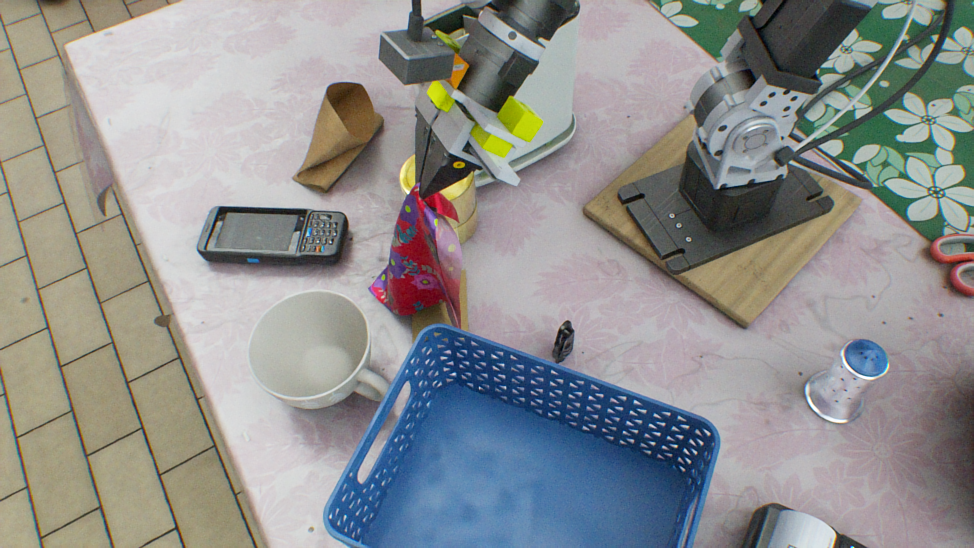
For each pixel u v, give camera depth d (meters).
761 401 0.736
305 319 0.762
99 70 1.057
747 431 0.720
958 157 0.894
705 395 0.743
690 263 0.800
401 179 0.804
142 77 1.045
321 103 0.916
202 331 0.811
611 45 1.036
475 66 0.582
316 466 0.721
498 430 0.723
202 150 0.961
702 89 0.724
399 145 0.950
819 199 0.839
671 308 0.799
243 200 0.911
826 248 0.833
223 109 1.001
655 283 0.818
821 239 0.821
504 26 0.568
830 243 0.836
